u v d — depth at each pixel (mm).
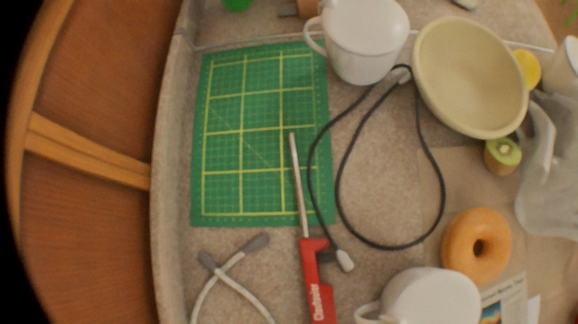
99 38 202
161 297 255
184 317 285
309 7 359
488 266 257
